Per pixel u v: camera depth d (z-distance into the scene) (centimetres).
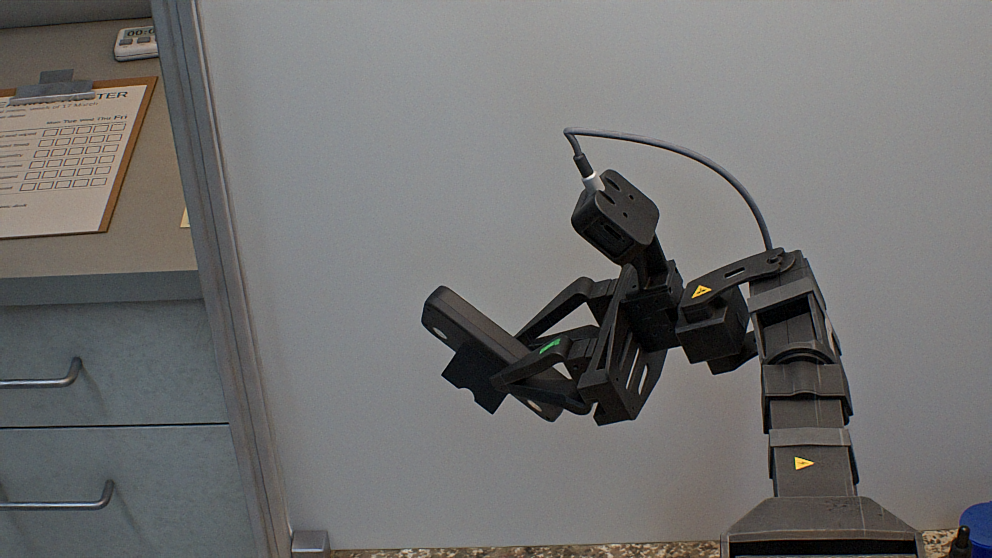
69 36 195.1
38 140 173.5
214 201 123.3
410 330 133.3
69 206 161.8
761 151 123.0
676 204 125.9
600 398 105.5
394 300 131.6
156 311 157.8
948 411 136.6
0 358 161.5
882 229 126.6
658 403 136.8
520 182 125.1
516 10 117.0
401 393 137.0
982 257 127.8
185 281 152.5
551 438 139.3
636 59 119.0
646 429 138.5
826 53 118.2
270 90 121.2
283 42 118.9
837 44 117.7
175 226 158.1
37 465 169.4
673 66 119.2
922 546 80.6
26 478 170.5
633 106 121.2
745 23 117.0
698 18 117.0
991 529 132.8
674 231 127.2
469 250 128.8
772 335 100.3
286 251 129.3
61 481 170.6
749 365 134.4
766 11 116.4
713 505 143.2
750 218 126.4
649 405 137.0
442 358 134.8
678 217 126.5
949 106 120.2
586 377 106.1
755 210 105.3
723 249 128.0
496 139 123.1
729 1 116.1
